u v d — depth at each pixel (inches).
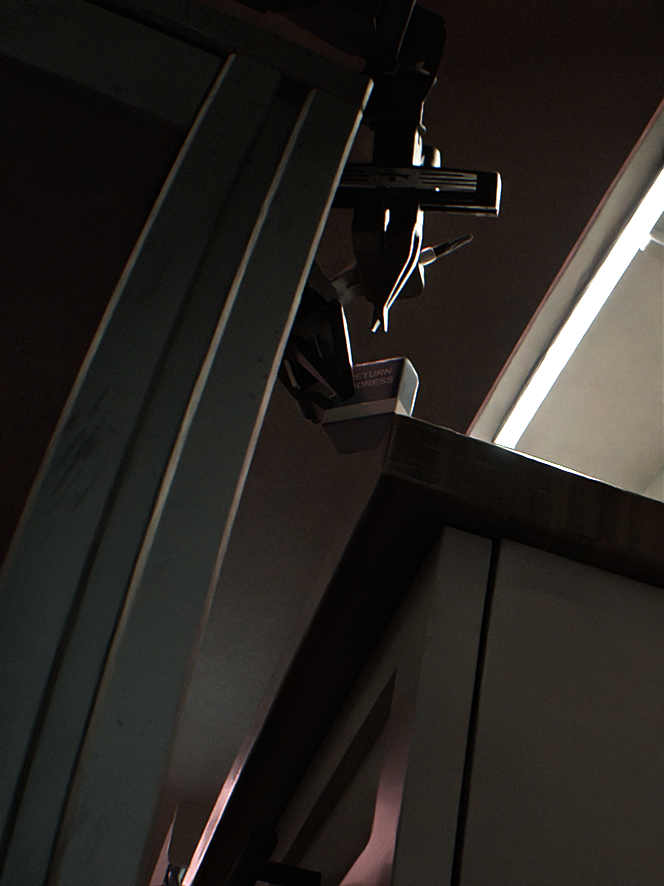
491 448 19.08
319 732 23.82
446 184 35.87
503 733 17.46
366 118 33.89
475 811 16.72
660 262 58.75
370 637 21.25
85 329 15.87
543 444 69.17
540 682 18.12
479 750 17.17
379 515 18.69
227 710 153.12
